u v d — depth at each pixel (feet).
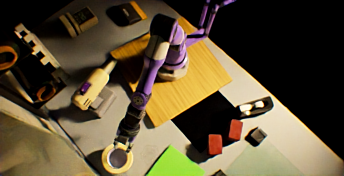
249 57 6.902
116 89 3.177
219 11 7.457
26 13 3.712
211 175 2.847
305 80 6.749
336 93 6.660
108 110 3.067
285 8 7.717
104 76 2.543
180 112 3.067
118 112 3.066
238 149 2.981
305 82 6.724
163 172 2.798
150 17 3.635
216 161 2.912
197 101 3.124
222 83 3.238
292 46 7.159
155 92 3.134
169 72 3.078
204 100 3.194
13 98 1.831
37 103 2.242
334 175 2.916
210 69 3.304
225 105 3.185
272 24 7.418
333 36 7.433
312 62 6.996
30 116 2.058
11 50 1.460
